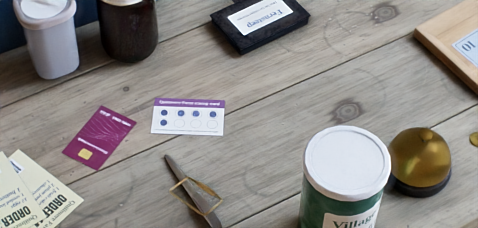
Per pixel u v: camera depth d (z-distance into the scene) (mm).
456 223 1040
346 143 925
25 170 1076
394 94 1162
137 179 1072
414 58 1203
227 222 1037
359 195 884
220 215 1043
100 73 1176
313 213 934
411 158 1039
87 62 1187
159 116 1132
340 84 1171
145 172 1079
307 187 920
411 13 1257
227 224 1035
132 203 1051
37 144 1102
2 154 1088
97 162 1085
